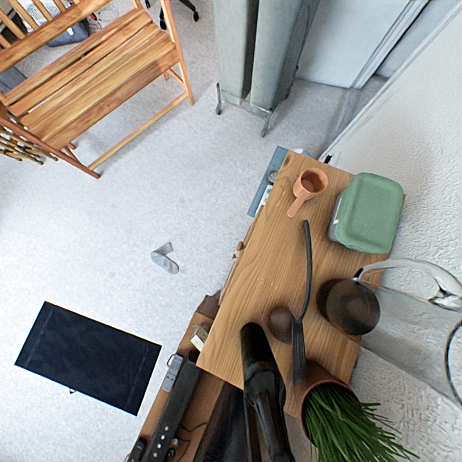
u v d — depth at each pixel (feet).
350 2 3.199
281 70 2.984
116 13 5.224
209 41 4.983
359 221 1.000
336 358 1.074
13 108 3.139
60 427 3.452
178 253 3.985
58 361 3.648
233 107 4.603
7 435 3.446
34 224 4.166
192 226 4.085
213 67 4.829
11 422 3.482
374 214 1.005
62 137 3.146
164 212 4.155
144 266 3.950
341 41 3.744
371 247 0.961
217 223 4.085
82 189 4.293
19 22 5.237
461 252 0.848
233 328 1.114
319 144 4.376
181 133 4.502
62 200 4.255
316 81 4.630
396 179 1.481
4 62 2.842
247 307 1.134
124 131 4.544
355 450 0.569
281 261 1.179
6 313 3.835
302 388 0.861
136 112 4.633
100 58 3.345
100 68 3.326
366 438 0.628
